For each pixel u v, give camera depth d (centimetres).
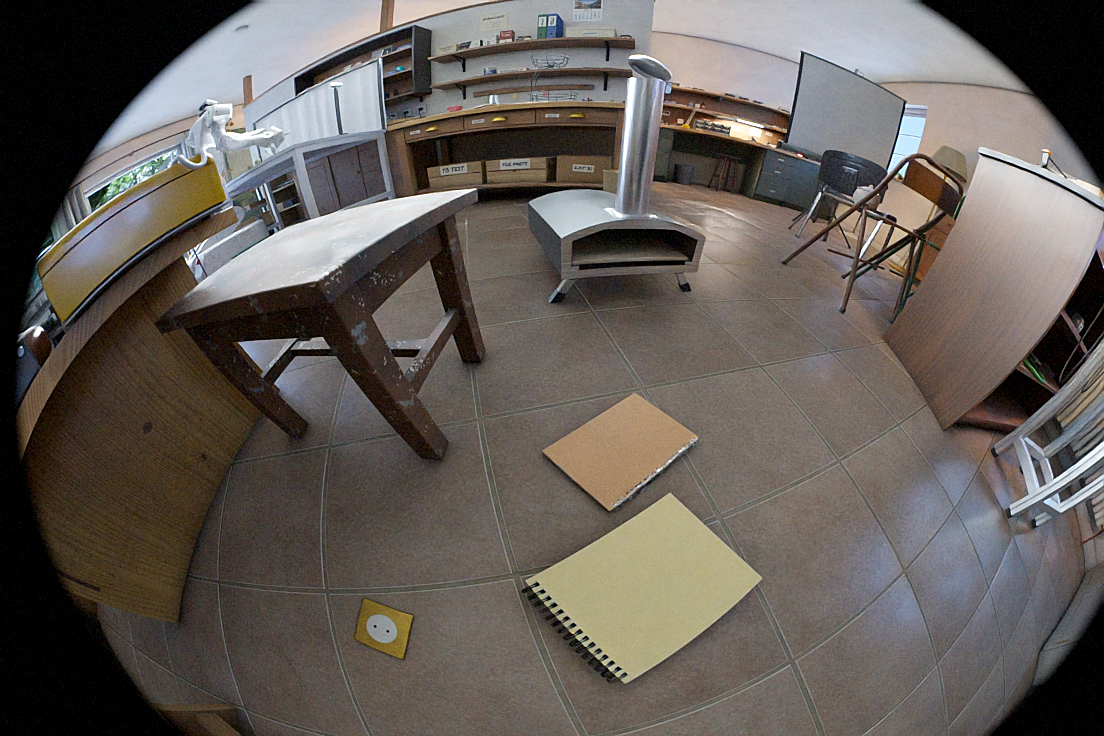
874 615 27.0
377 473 44.8
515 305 80.0
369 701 17.7
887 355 77.1
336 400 55.0
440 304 80.4
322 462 44.8
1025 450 32.3
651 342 70.9
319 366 62.1
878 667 19.1
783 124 225.2
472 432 52.0
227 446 39.5
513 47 90.8
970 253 38.1
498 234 124.0
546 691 24.0
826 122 111.0
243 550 29.2
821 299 98.7
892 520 39.3
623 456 48.7
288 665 17.3
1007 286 28.1
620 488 44.8
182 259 20.9
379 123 115.3
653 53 172.1
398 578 33.4
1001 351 34.0
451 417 53.9
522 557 37.9
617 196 63.0
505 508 42.9
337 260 18.4
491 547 38.6
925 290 60.5
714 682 24.2
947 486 42.5
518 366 63.6
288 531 34.5
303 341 45.8
